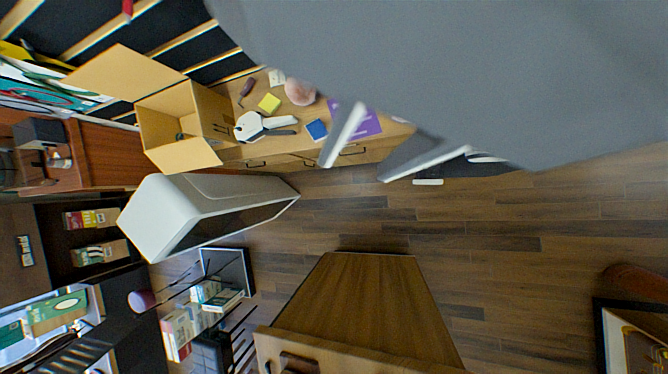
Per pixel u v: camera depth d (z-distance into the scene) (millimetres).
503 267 1056
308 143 513
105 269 2007
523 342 1059
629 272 847
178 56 462
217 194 760
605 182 890
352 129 51
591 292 944
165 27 381
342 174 1315
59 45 403
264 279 1644
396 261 1062
